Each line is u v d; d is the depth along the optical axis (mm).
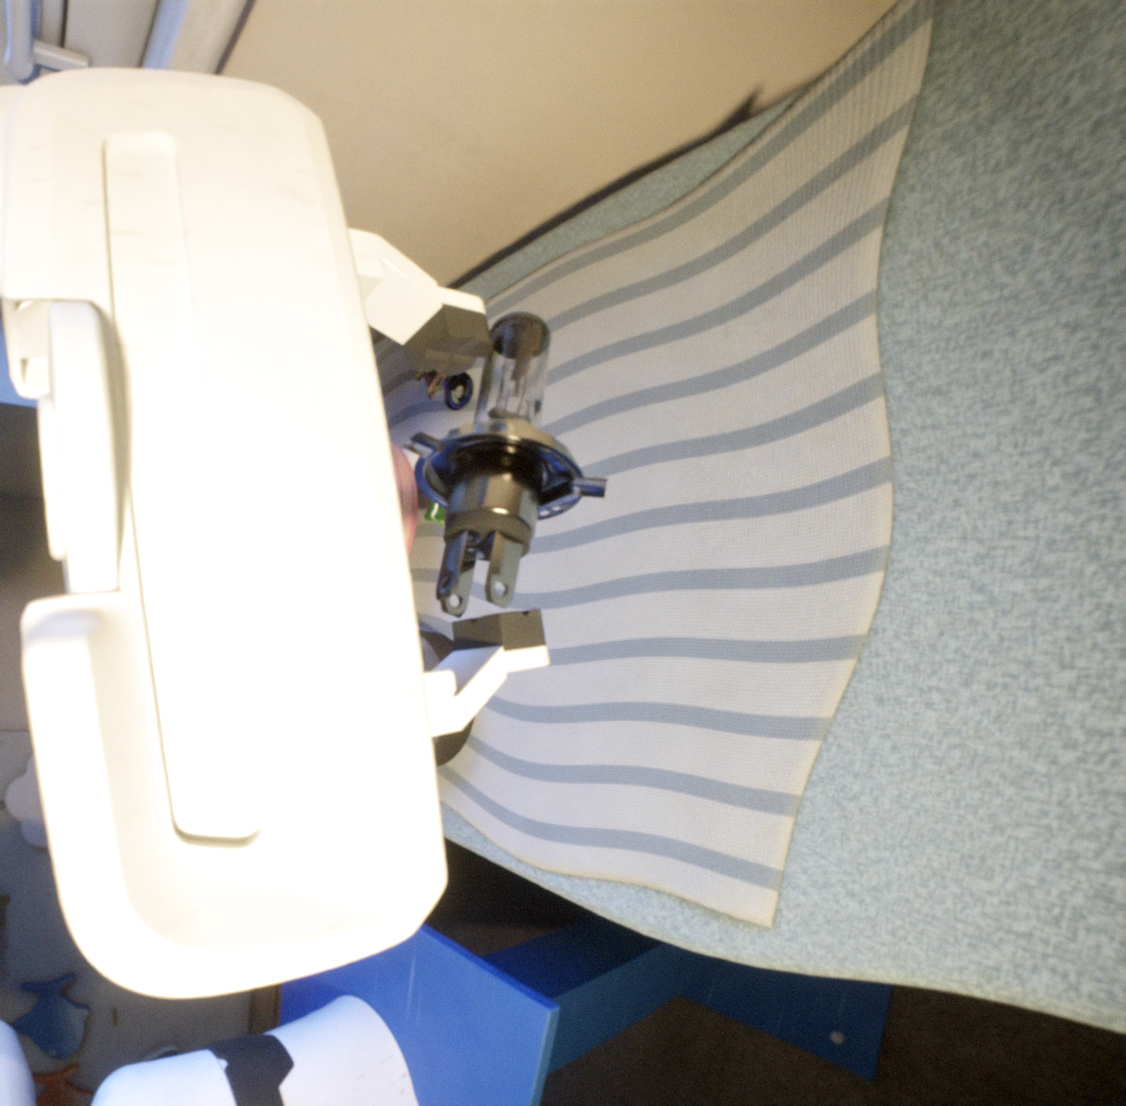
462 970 349
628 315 222
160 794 86
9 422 804
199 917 83
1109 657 99
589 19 176
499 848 294
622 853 226
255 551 94
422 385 364
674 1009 884
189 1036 1676
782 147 151
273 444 96
